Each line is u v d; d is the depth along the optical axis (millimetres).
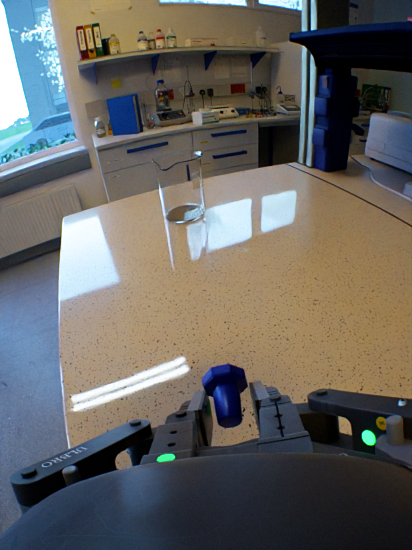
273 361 285
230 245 465
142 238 507
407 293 342
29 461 914
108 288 400
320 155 732
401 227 485
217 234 496
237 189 660
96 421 240
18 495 52
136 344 316
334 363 274
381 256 414
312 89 636
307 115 707
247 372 278
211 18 1707
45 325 1570
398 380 244
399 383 241
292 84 1938
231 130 1691
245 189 658
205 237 491
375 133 798
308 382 260
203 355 299
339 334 303
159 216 573
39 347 1431
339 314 327
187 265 430
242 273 405
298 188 650
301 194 620
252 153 1854
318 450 59
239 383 140
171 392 265
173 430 78
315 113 658
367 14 2061
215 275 406
